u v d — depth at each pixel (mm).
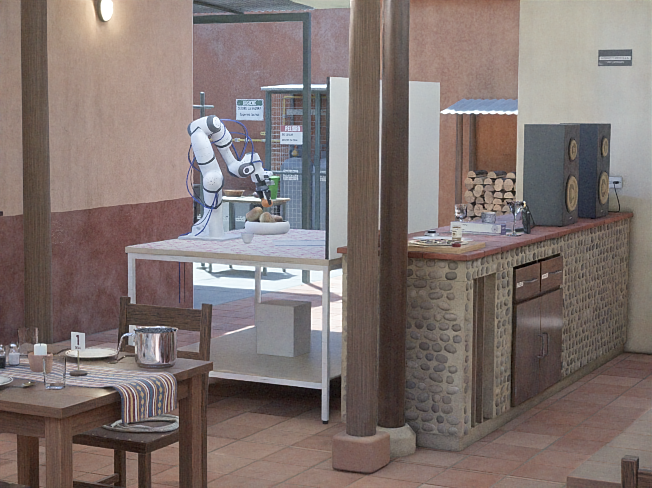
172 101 10549
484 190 13223
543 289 7401
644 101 8961
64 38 9323
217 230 7963
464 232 7458
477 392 6735
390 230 6324
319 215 14571
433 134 8083
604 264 8546
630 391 7913
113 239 9947
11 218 8924
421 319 6491
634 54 8966
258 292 8789
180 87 10639
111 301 9963
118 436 4879
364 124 5979
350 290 6080
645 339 9091
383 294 6372
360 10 5937
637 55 8957
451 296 6404
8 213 8896
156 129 10373
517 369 7059
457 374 6429
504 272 6851
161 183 10470
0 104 8773
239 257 7172
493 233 7353
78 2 9441
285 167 14845
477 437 6693
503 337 6904
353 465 6096
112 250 9943
